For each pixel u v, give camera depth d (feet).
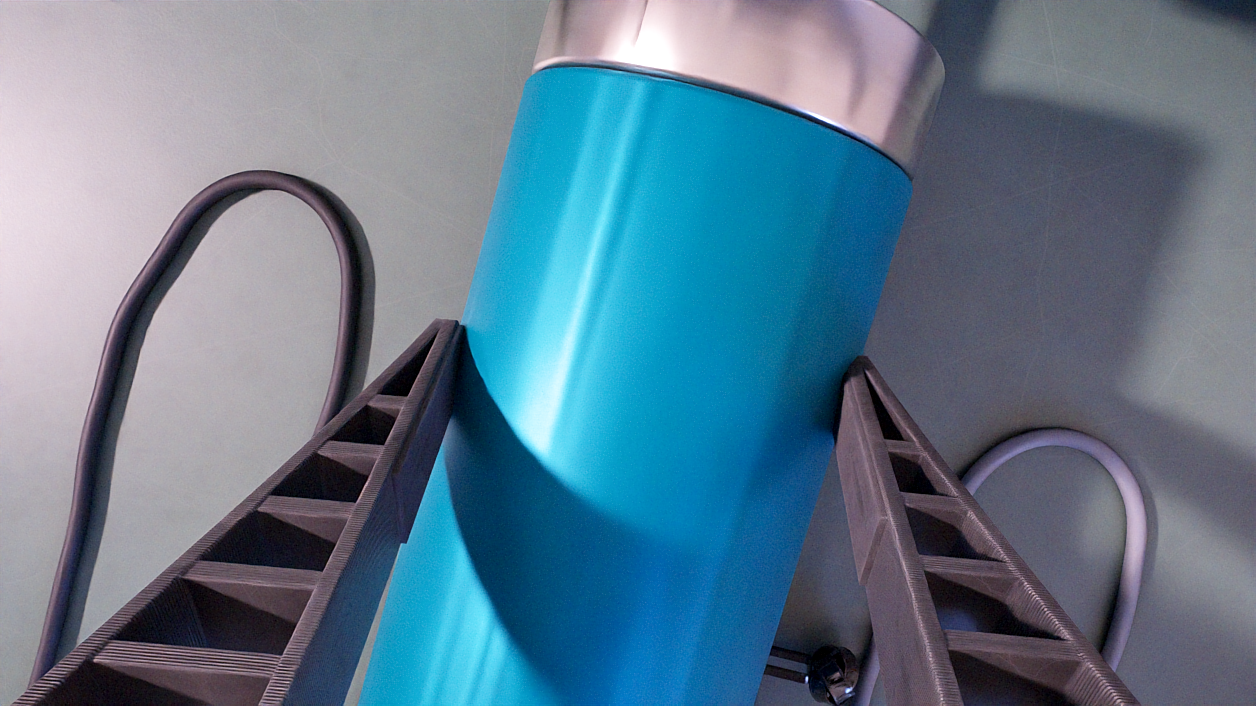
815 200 0.429
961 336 0.659
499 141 0.653
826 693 0.643
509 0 0.645
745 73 0.415
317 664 0.313
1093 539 0.670
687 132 0.418
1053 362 0.660
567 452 0.435
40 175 0.661
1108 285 0.654
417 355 0.466
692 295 0.423
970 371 0.661
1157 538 0.670
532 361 0.444
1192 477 0.665
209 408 0.674
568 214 0.439
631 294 0.425
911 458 0.423
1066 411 0.663
